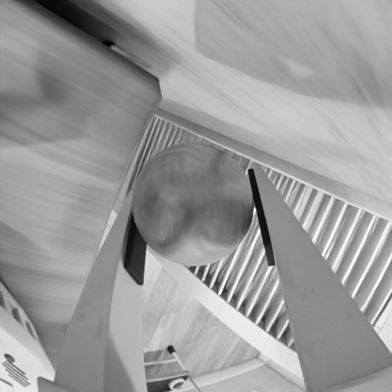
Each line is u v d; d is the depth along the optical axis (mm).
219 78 151
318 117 136
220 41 100
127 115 121
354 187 335
